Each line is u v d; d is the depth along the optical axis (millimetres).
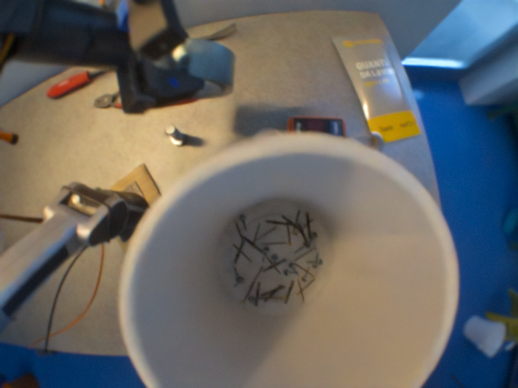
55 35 114
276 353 306
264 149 166
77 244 256
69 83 425
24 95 456
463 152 1360
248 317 394
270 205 438
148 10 125
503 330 1063
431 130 1365
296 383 242
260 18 461
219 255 432
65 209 265
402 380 171
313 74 454
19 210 443
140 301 172
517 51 788
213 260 406
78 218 260
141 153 448
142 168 435
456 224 1339
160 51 143
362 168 176
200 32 459
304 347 311
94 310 434
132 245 163
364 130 450
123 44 161
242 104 452
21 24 88
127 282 161
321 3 485
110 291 437
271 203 436
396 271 240
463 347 1299
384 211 218
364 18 462
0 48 96
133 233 426
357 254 334
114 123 451
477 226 1338
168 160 447
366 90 431
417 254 199
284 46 457
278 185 286
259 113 451
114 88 454
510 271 1322
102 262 437
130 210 366
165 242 190
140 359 160
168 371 178
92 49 144
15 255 183
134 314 164
